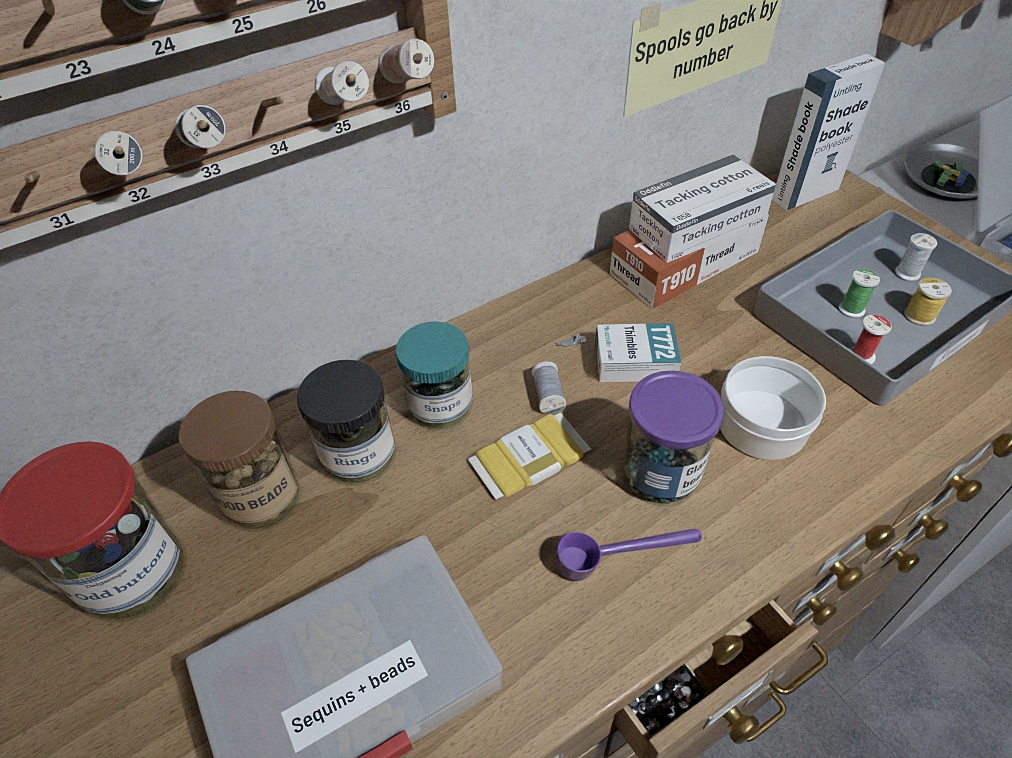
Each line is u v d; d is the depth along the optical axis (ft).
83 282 1.891
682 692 2.383
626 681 1.830
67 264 1.838
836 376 2.462
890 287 2.725
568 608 1.959
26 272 1.796
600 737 2.335
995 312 2.475
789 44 2.807
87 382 2.084
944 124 3.912
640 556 2.052
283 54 1.798
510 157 2.407
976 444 2.268
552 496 2.189
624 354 2.423
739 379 2.356
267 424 1.929
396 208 2.286
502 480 2.190
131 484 1.773
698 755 4.341
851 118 2.855
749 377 2.369
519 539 2.098
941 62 3.494
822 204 3.086
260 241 2.097
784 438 2.147
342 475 2.183
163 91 1.703
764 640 2.547
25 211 1.595
